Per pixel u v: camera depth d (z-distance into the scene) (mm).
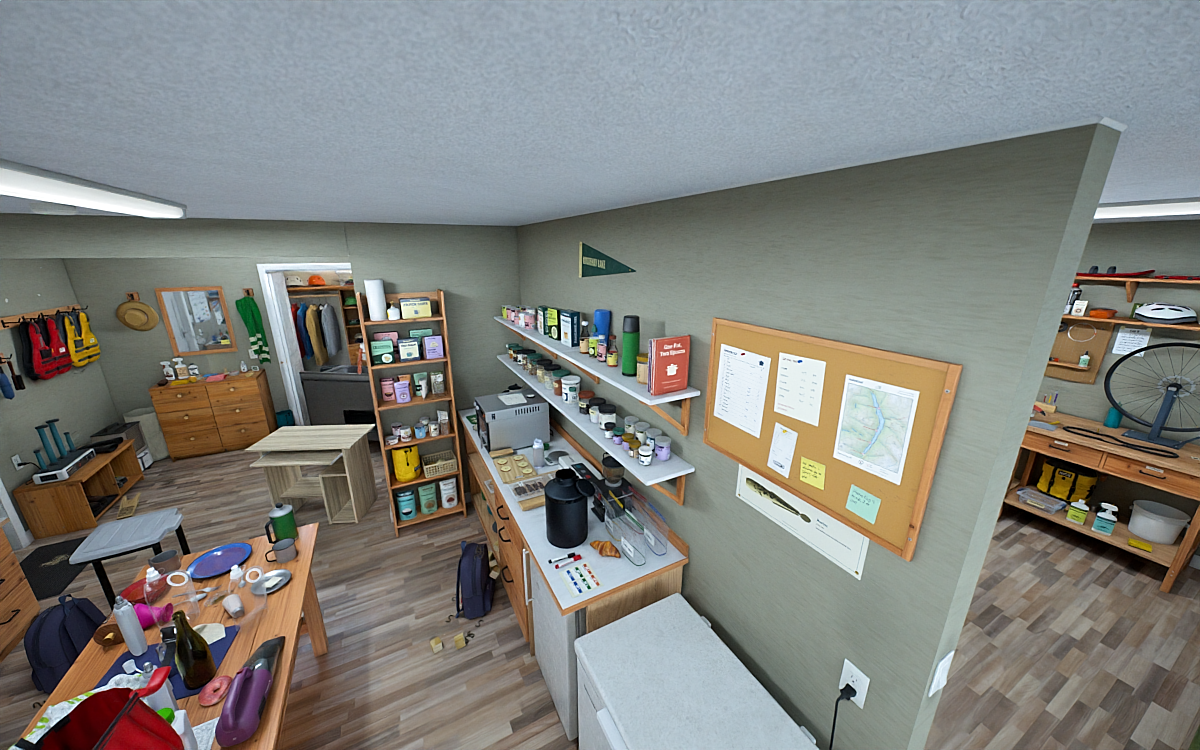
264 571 1971
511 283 3495
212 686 1426
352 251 2918
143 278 4375
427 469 3328
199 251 2545
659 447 1766
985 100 592
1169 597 2747
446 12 371
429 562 3070
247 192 1491
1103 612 2635
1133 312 3048
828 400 1142
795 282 1197
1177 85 539
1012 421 835
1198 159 981
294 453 3330
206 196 1596
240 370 4952
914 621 1028
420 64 474
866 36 414
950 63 474
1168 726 2003
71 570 2995
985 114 653
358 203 1839
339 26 394
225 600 1745
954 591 942
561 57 458
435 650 2373
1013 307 791
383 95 568
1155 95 574
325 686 2196
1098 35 413
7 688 2190
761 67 484
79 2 355
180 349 4645
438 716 2053
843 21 387
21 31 401
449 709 2085
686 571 1882
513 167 1057
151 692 988
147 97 573
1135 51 447
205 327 4697
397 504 3520
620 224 1990
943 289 885
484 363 3561
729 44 429
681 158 958
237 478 4215
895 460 1005
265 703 1362
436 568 3012
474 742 1944
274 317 4652
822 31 404
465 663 2317
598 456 2569
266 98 578
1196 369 2892
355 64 474
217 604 1787
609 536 1982
